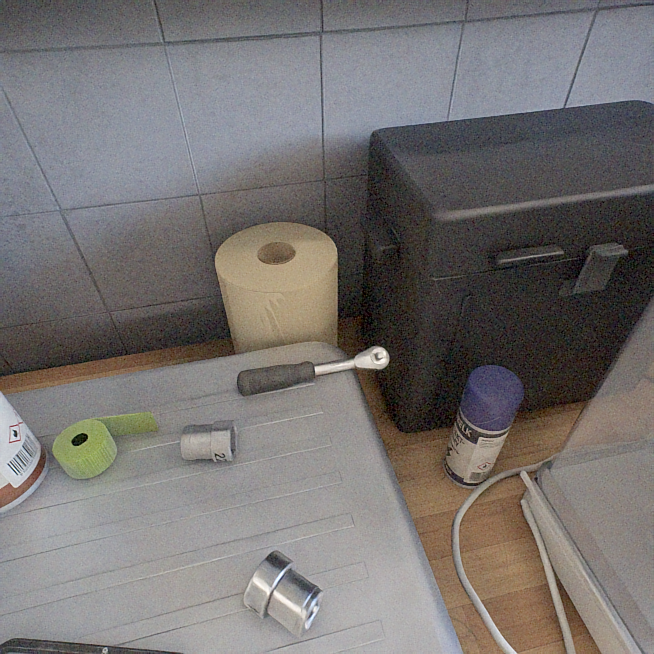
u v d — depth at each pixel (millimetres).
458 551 415
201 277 617
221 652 271
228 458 350
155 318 646
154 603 292
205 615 285
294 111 501
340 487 346
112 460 366
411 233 398
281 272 469
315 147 533
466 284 399
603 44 530
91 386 430
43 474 358
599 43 529
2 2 393
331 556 309
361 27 462
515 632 408
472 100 538
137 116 471
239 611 286
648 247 415
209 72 459
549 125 471
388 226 456
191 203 545
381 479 350
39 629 284
